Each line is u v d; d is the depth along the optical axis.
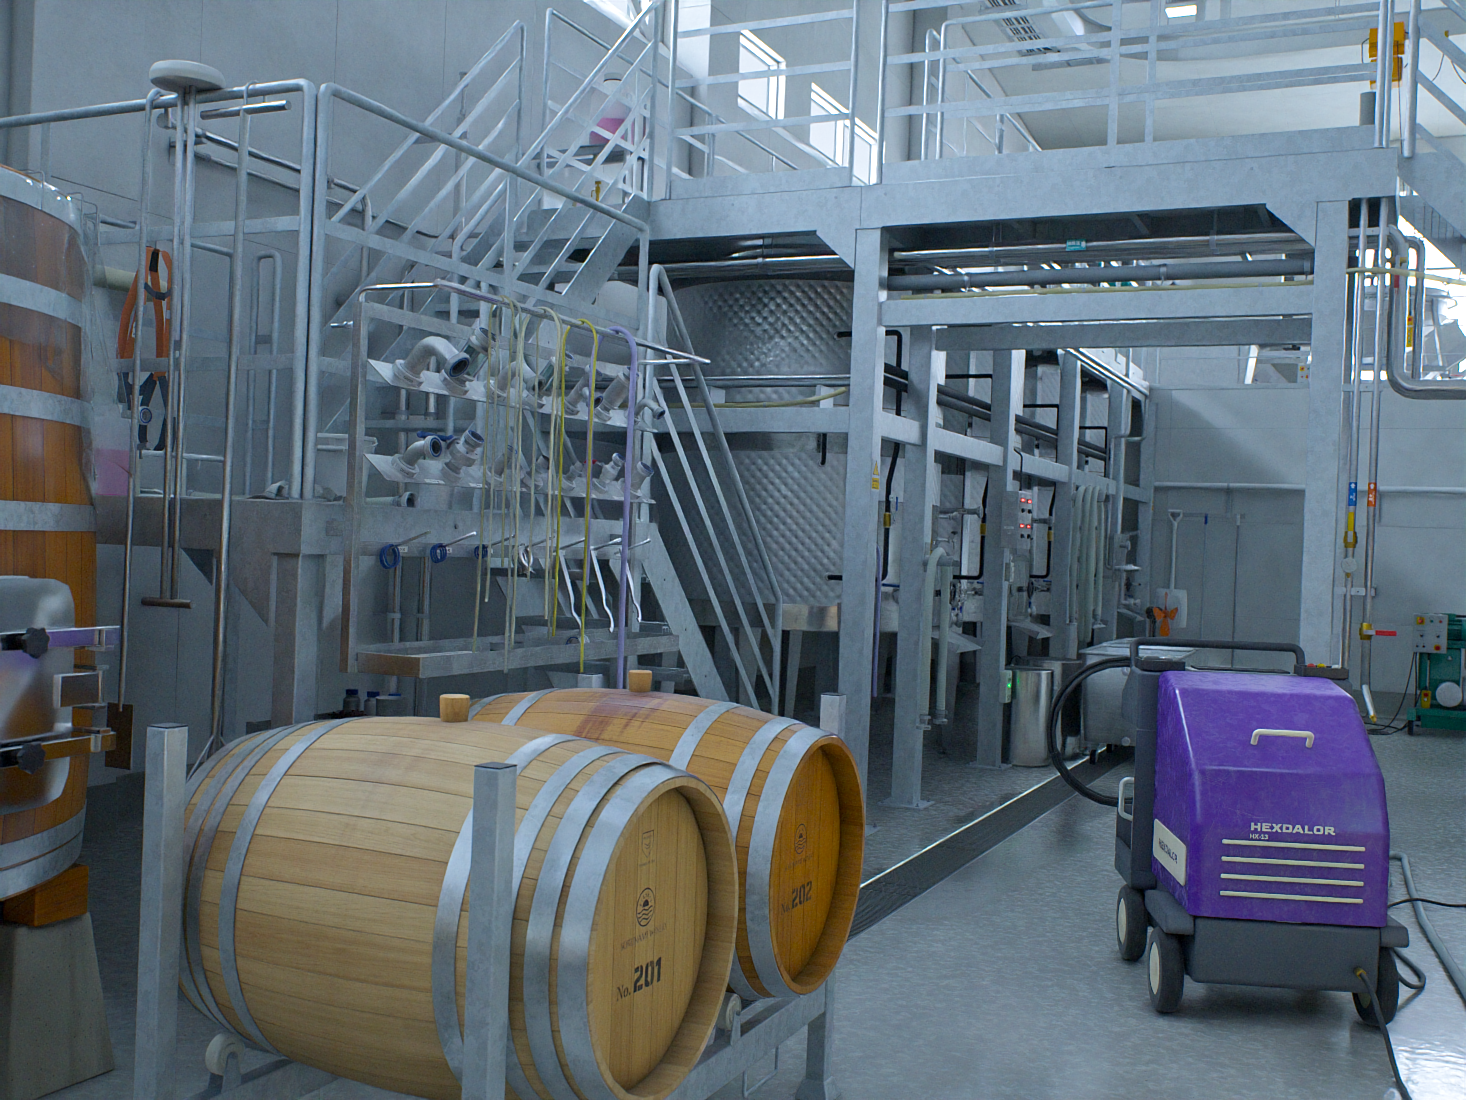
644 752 3.243
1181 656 9.580
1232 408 14.495
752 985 3.181
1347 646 6.233
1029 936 5.350
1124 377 12.075
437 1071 2.509
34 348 3.325
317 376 3.953
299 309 3.932
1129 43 16.079
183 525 4.074
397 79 8.205
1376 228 6.208
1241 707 4.622
